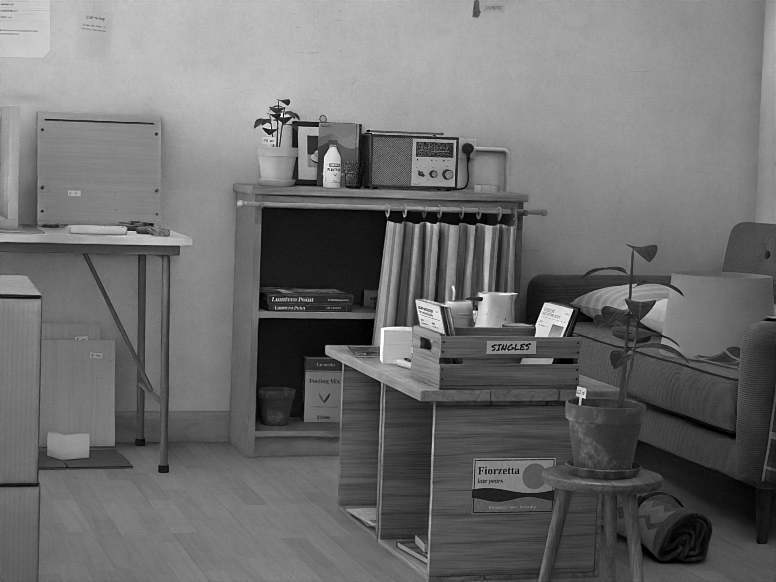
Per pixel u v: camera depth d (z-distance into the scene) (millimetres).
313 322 6307
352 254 6323
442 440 4338
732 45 6651
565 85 6500
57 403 6051
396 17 6323
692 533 4667
